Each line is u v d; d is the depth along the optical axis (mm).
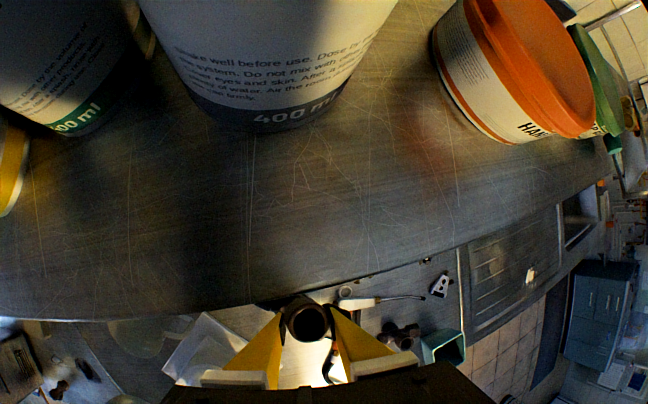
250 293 87
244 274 87
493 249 600
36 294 67
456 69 91
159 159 83
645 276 912
